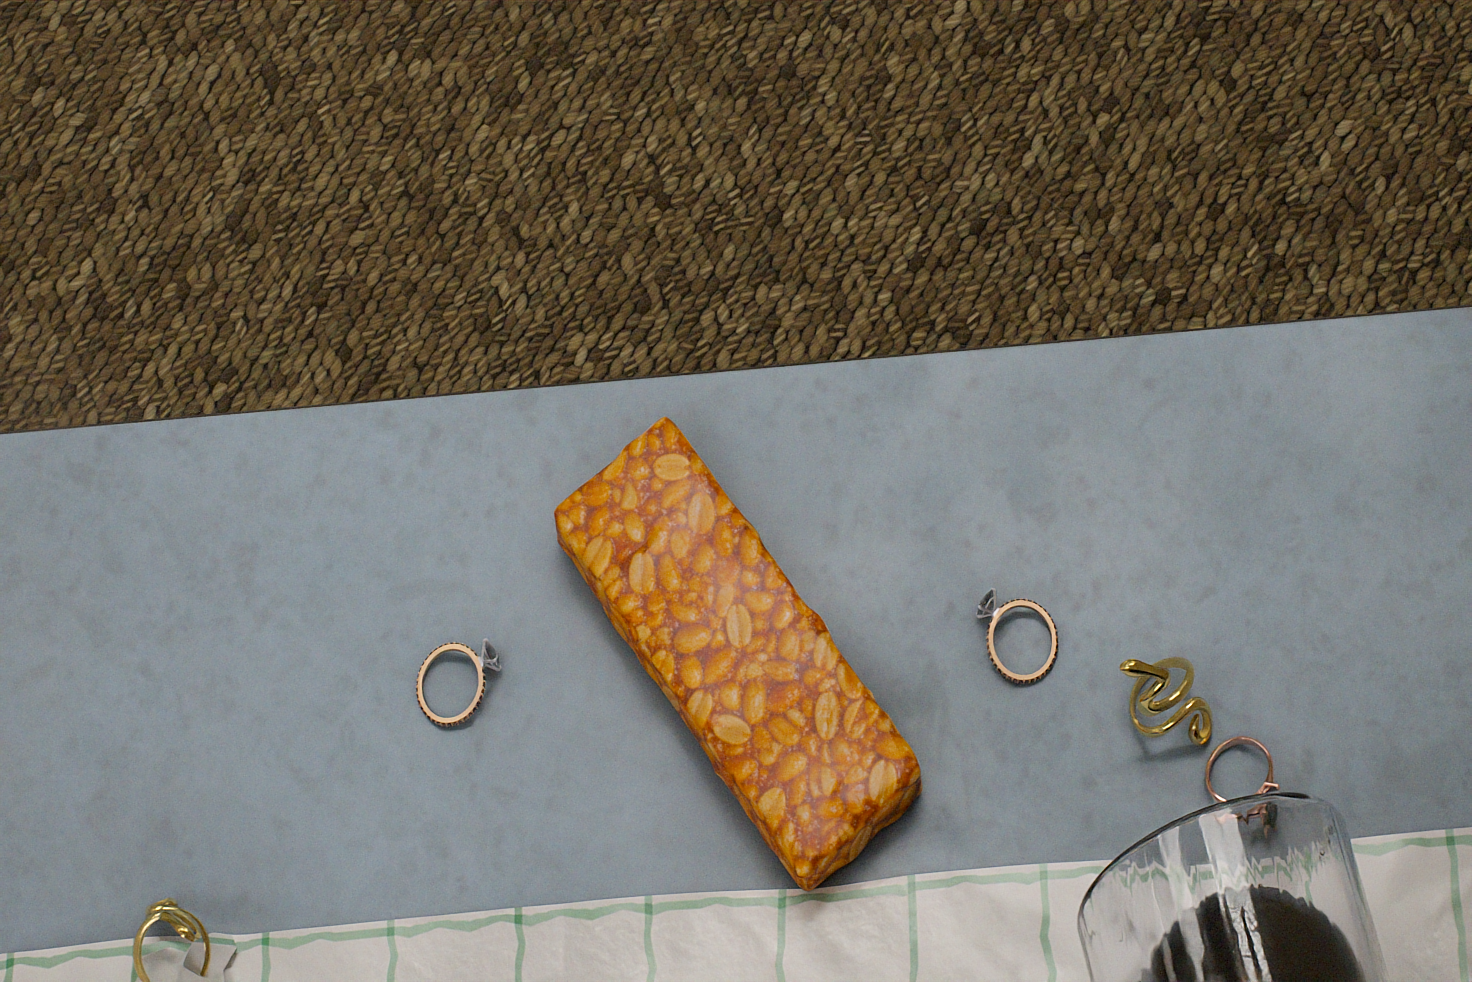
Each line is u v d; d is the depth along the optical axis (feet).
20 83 7.010
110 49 7.022
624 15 6.972
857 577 3.837
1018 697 3.779
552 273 6.795
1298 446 3.854
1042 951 3.682
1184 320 6.676
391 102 6.941
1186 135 6.805
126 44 7.023
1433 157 6.755
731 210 6.815
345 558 3.883
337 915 3.748
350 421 3.938
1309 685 3.763
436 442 3.923
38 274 6.866
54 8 7.062
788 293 6.748
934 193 6.799
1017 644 3.799
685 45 6.941
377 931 3.735
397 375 6.744
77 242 6.883
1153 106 6.830
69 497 3.929
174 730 3.829
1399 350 3.884
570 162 6.872
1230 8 6.890
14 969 3.745
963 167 6.813
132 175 6.925
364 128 6.926
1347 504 3.828
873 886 3.716
